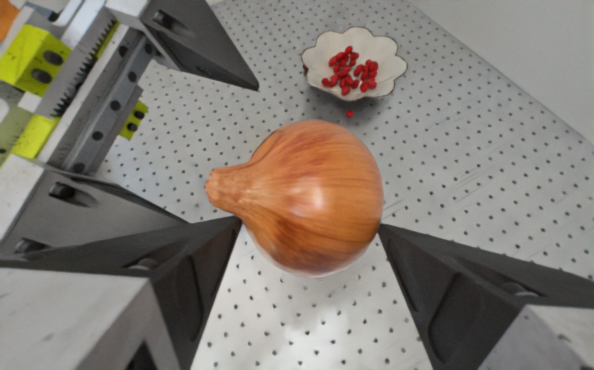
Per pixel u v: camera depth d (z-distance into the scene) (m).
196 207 0.362
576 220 0.319
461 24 0.446
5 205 0.093
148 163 0.399
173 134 0.420
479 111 0.397
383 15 0.508
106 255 0.051
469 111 0.398
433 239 0.078
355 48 0.444
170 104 0.448
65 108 0.116
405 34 0.481
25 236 0.094
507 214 0.328
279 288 0.310
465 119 0.393
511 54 0.399
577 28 0.320
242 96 0.444
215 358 0.284
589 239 0.309
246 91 0.449
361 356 0.276
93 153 0.120
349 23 0.507
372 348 0.278
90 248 0.055
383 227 0.096
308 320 0.293
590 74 0.329
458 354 0.050
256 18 0.533
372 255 0.318
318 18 0.519
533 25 0.357
